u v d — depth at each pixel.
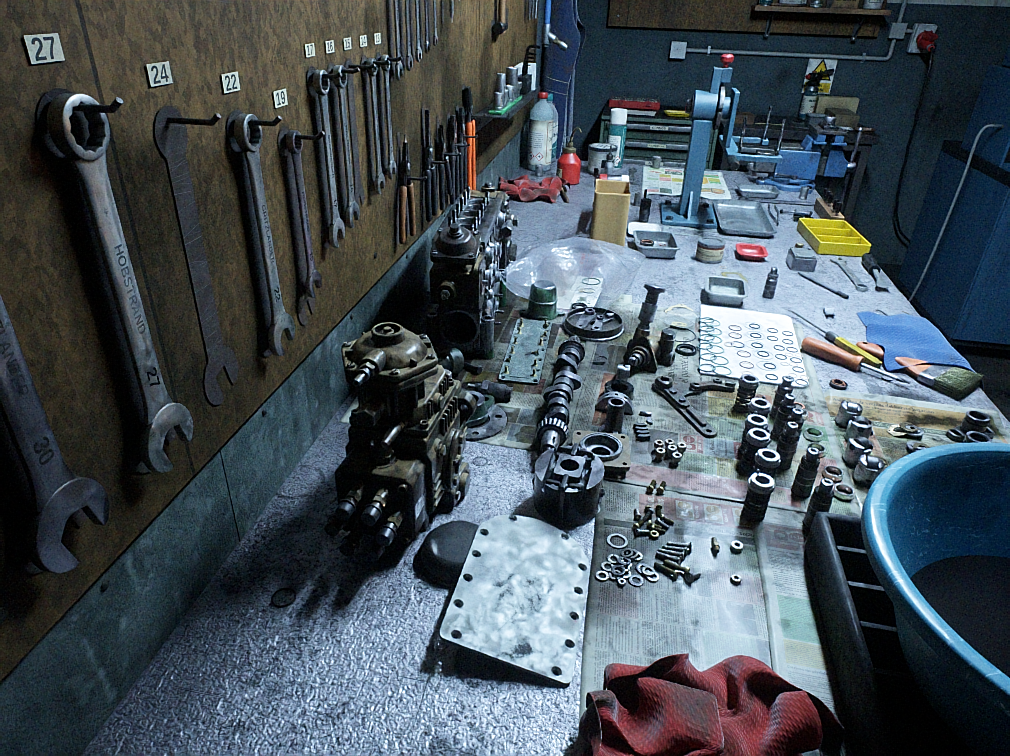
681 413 1.047
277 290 0.735
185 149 0.580
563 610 0.702
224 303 0.668
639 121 3.402
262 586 0.729
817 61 3.534
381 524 0.751
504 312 1.356
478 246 1.030
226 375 0.686
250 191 0.688
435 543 0.756
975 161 3.127
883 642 0.637
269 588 0.727
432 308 1.363
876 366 1.194
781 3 3.296
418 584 0.737
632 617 0.705
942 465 0.659
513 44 1.988
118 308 0.506
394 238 1.146
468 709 0.612
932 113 3.553
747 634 0.690
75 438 0.497
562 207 2.023
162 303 0.576
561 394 1.012
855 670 0.606
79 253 0.481
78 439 0.500
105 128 0.468
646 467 0.928
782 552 0.793
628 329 1.304
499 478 0.900
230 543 0.766
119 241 0.496
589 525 0.826
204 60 0.594
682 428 1.013
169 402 0.572
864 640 0.621
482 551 0.741
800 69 3.568
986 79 3.134
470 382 1.113
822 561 0.731
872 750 0.551
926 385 1.150
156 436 0.558
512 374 1.129
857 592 0.679
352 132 0.921
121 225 0.518
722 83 1.788
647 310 1.181
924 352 1.233
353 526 0.745
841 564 0.704
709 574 0.760
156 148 0.547
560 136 2.857
